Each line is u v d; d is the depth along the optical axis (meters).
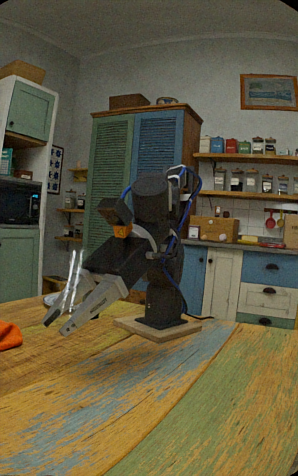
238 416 0.365
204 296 2.501
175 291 0.745
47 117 2.700
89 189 3.079
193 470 0.253
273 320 2.255
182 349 0.613
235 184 2.764
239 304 2.375
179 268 0.695
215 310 2.468
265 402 0.398
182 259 0.722
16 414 0.326
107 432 0.323
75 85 3.758
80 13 2.627
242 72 2.846
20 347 0.539
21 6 2.184
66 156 3.808
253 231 2.852
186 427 0.343
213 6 2.340
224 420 0.357
